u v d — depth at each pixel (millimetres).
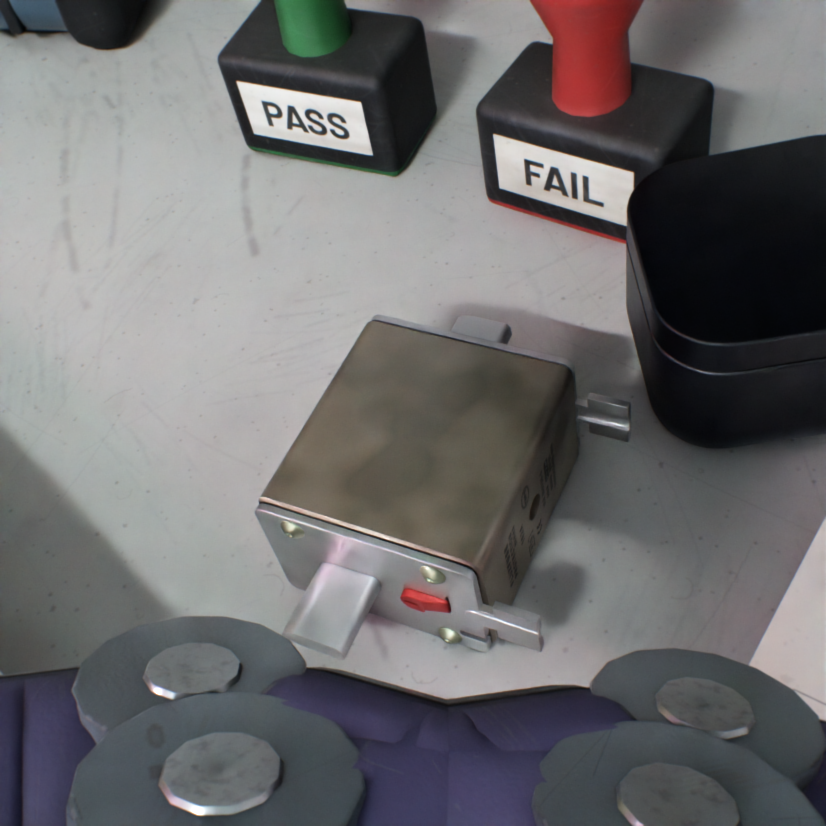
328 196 295
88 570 234
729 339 195
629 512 223
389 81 275
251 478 242
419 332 221
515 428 203
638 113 249
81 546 238
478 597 193
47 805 87
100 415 260
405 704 93
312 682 94
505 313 260
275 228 291
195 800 79
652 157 242
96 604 229
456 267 272
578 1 223
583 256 268
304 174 302
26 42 358
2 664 224
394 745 87
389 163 290
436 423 206
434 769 85
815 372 201
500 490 195
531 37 322
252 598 224
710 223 213
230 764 83
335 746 86
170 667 95
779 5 312
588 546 220
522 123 256
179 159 313
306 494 201
